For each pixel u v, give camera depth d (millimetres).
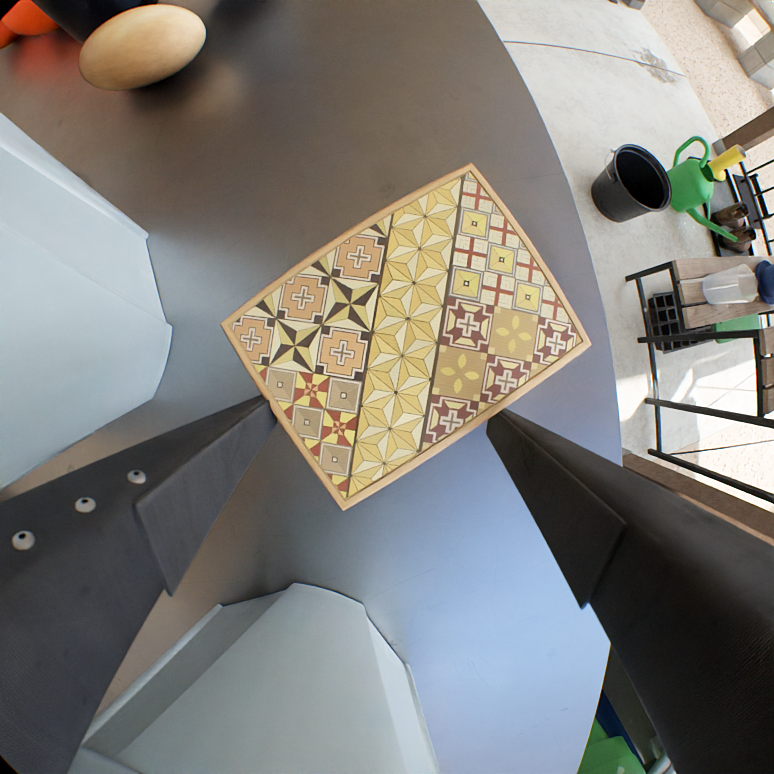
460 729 134
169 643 128
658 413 949
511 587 124
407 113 108
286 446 118
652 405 1014
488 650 128
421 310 97
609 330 990
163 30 69
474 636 127
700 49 838
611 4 832
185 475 51
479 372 99
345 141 109
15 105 94
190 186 109
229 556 122
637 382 1006
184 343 115
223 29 100
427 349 98
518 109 107
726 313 729
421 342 98
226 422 74
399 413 100
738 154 678
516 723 135
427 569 123
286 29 101
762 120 582
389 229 95
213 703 52
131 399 99
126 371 88
